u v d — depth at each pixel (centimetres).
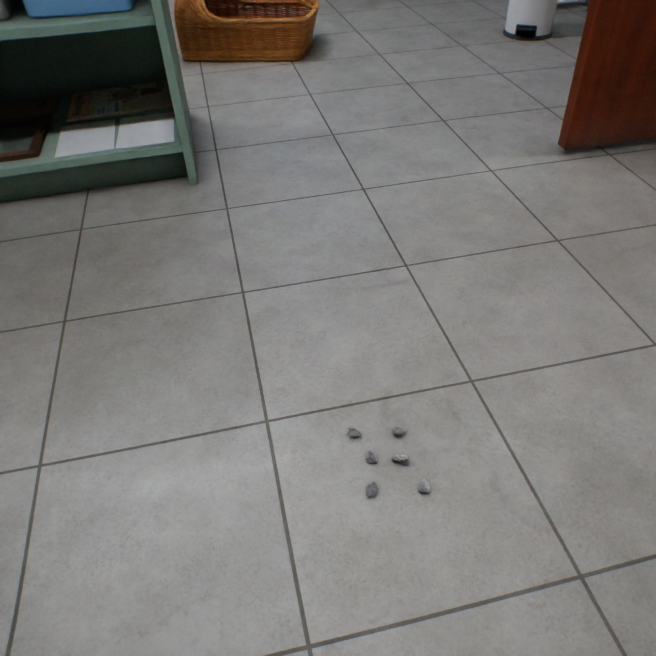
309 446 77.3
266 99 171.4
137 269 109.0
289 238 115.3
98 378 88.1
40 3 109.4
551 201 122.2
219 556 66.3
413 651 58.0
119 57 150.7
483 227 115.7
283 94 173.9
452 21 228.1
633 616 59.6
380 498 71.1
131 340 94.3
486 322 94.5
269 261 109.6
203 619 61.0
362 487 72.3
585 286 100.6
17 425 81.7
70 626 60.8
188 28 207.5
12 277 108.6
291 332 94.4
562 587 62.2
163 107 141.9
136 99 145.8
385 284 103.0
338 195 127.4
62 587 64.0
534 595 61.7
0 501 72.5
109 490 73.3
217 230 118.4
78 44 146.5
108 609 62.1
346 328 94.6
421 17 233.8
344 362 88.8
